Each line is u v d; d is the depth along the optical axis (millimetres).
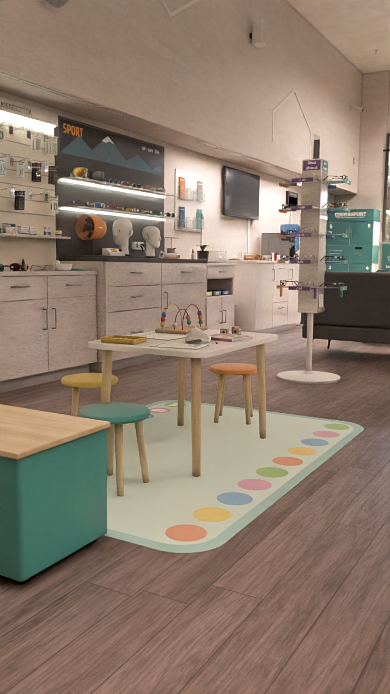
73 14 4576
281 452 2993
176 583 1765
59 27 4463
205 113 6302
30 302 4377
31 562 1743
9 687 1328
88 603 1657
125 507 2304
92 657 1431
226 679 1360
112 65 4998
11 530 1715
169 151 6527
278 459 2886
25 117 4705
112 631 1533
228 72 6653
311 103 8791
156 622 1573
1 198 4613
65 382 3096
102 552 1949
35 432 1859
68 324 4732
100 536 2009
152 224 6314
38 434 1838
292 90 8172
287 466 2788
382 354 6292
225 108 6652
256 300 7452
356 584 1769
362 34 8899
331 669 1397
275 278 7898
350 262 10721
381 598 1696
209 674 1376
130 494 2434
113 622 1571
